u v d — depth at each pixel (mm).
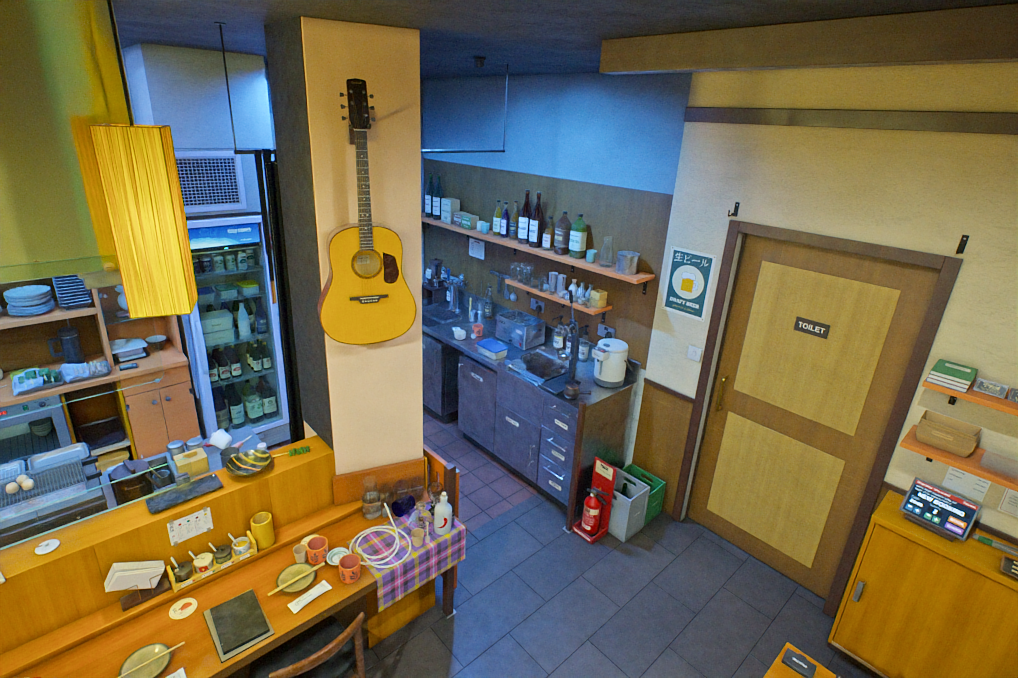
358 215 2040
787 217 2774
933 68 2231
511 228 4182
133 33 2584
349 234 2053
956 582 2303
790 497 3143
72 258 1805
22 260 1720
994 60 1315
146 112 3224
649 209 3373
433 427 4666
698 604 3056
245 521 2309
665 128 3182
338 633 2314
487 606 2981
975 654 2304
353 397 2460
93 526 2007
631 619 2944
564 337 4134
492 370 4412
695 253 3198
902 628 2502
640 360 3663
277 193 2471
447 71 3925
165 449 3849
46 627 1901
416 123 2155
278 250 2537
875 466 2687
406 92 2100
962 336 2337
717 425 3411
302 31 1896
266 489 2333
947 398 2422
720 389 3286
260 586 2170
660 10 1510
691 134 3069
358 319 2167
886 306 2590
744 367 3193
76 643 1895
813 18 1520
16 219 1682
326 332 2131
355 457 2572
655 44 1922
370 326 2196
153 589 2082
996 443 2324
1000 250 2189
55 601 1896
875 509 2741
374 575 2243
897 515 2484
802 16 1501
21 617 1839
